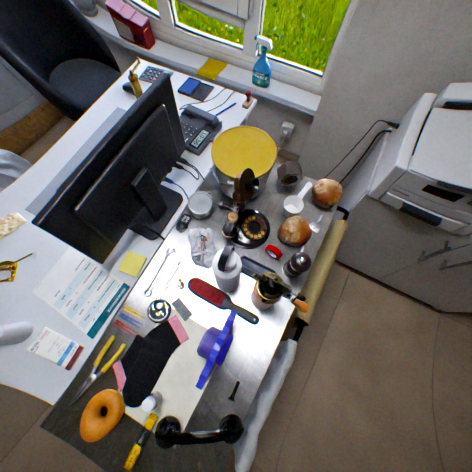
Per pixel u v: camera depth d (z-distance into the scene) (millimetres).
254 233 825
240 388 702
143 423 669
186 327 759
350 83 1061
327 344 1528
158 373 710
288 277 803
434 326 1563
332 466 1328
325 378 1460
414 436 1384
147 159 789
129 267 926
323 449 1344
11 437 1394
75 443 663
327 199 864
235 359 729
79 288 906
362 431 1374
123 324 751
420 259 1112
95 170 644
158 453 649
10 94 1875
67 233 648
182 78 1289
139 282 806
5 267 934
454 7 848
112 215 754
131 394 690
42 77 1601
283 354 792
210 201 860
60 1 1562
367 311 1596
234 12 1297
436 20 864
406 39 898
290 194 921
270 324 763
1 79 1835
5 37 1503
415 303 1611
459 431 1408
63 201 591
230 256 577
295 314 854
